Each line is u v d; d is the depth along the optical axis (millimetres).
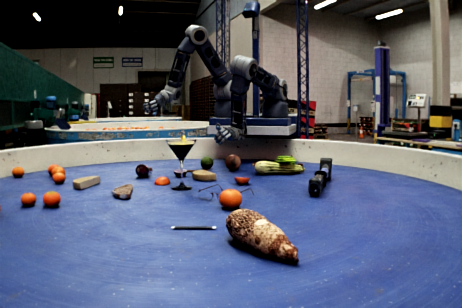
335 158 1925
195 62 25575
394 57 15375
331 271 641
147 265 675
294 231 875
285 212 1042
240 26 16588
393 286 564
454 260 641
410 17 14164
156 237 834
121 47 25439
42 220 925
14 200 1122
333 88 15759
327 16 15363
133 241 803
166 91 1844
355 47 15952
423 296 519
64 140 3249
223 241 814
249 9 2015
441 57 5997
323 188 1347
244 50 16213
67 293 545
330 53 15562
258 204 1135
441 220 897
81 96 9705
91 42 24916
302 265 674
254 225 742
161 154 2145
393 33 15284
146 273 640
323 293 560
